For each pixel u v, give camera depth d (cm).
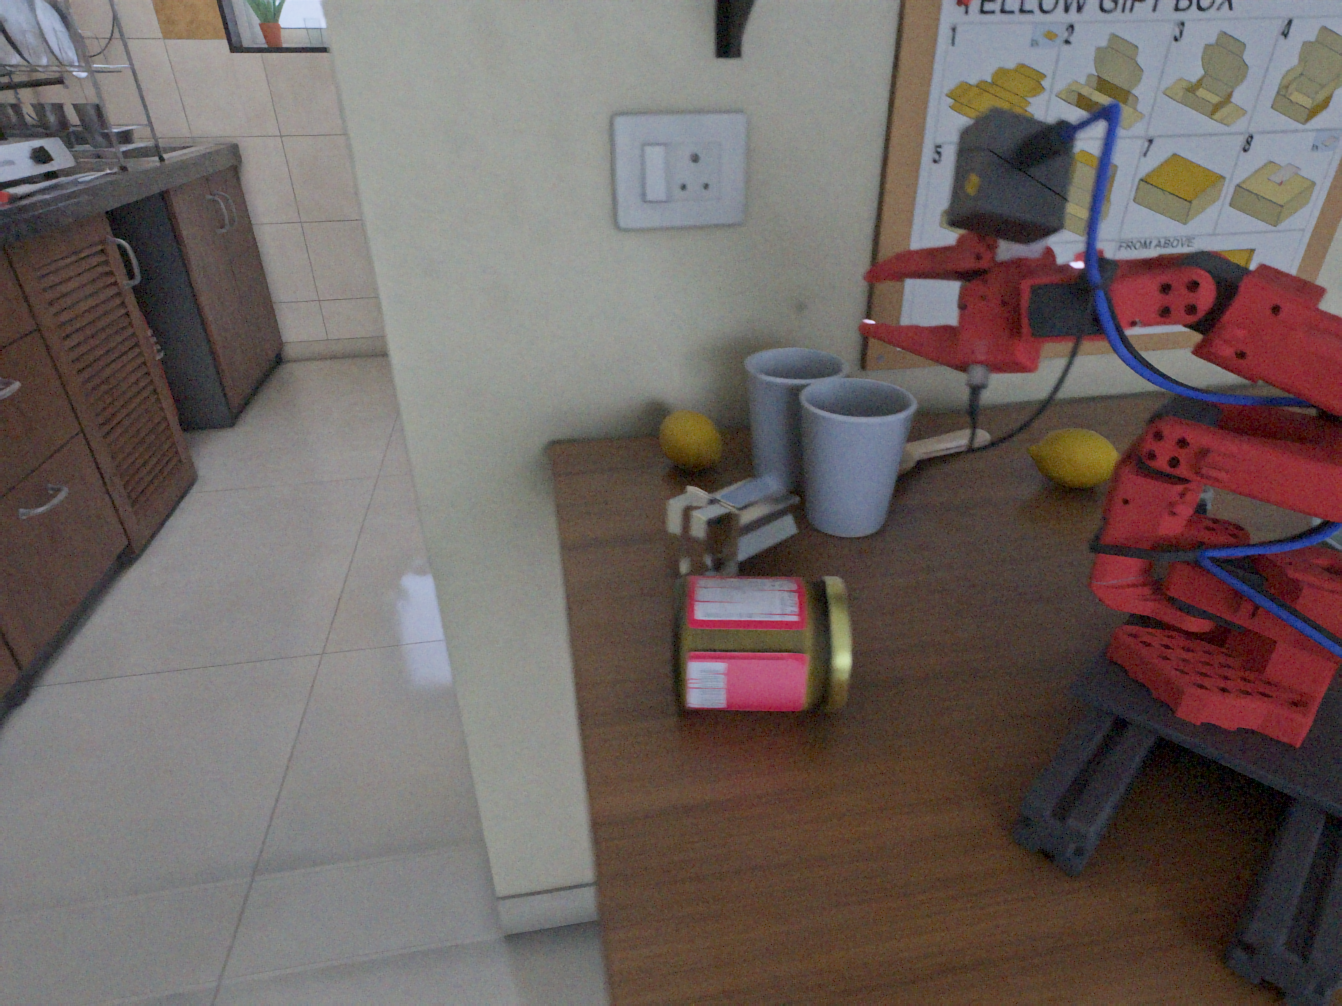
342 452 253.6
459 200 65.5
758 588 41.8
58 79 192.7
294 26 290.9
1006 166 31.7
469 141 63.5
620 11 61.0
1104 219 75.0
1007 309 39.0
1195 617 40.5
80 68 205.8
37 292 169.1
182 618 178.0
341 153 299.5
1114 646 41.6
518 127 63.7
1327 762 35.9
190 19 272.4
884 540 59.7
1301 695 37.1
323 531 210.7
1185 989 30.8
